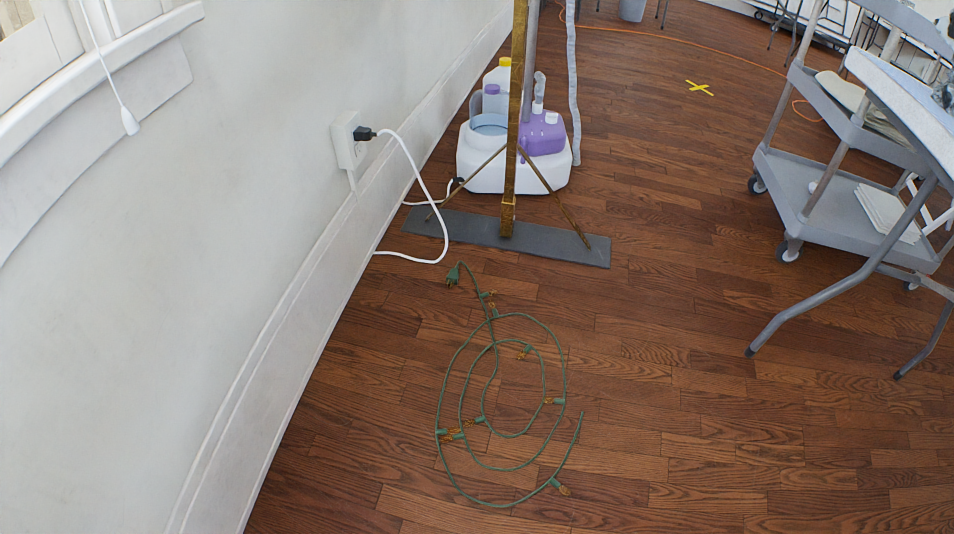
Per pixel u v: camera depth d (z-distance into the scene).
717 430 0.802
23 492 0.217
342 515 0.687
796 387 0.858
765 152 1.230
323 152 0.797
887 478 0.661
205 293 0.538
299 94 0.664
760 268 1.120
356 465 0.755
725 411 0.830
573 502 0.718
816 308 1.020
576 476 0.752
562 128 1.200
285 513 0.677
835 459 0.722
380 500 0.713
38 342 0.261
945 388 0.796
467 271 1.088
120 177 0.350
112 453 0.364
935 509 0.566
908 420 0.753
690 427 0.810
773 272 1.111
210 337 0.561
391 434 0.803
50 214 0.264
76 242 0.304
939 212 1.468
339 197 0.907
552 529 0.684
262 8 0.497
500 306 1.018
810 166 1.237
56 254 0.279
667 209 1.277
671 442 0.791
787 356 0.918
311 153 0.754
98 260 0.339
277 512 0.676
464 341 0.952
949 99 0.323
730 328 0.978
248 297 0.647
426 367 0.906
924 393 0.798
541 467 0.765
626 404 0.851
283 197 0.697
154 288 0.435
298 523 0.667
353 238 0.994
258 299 0.677
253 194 0.612
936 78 3.290
